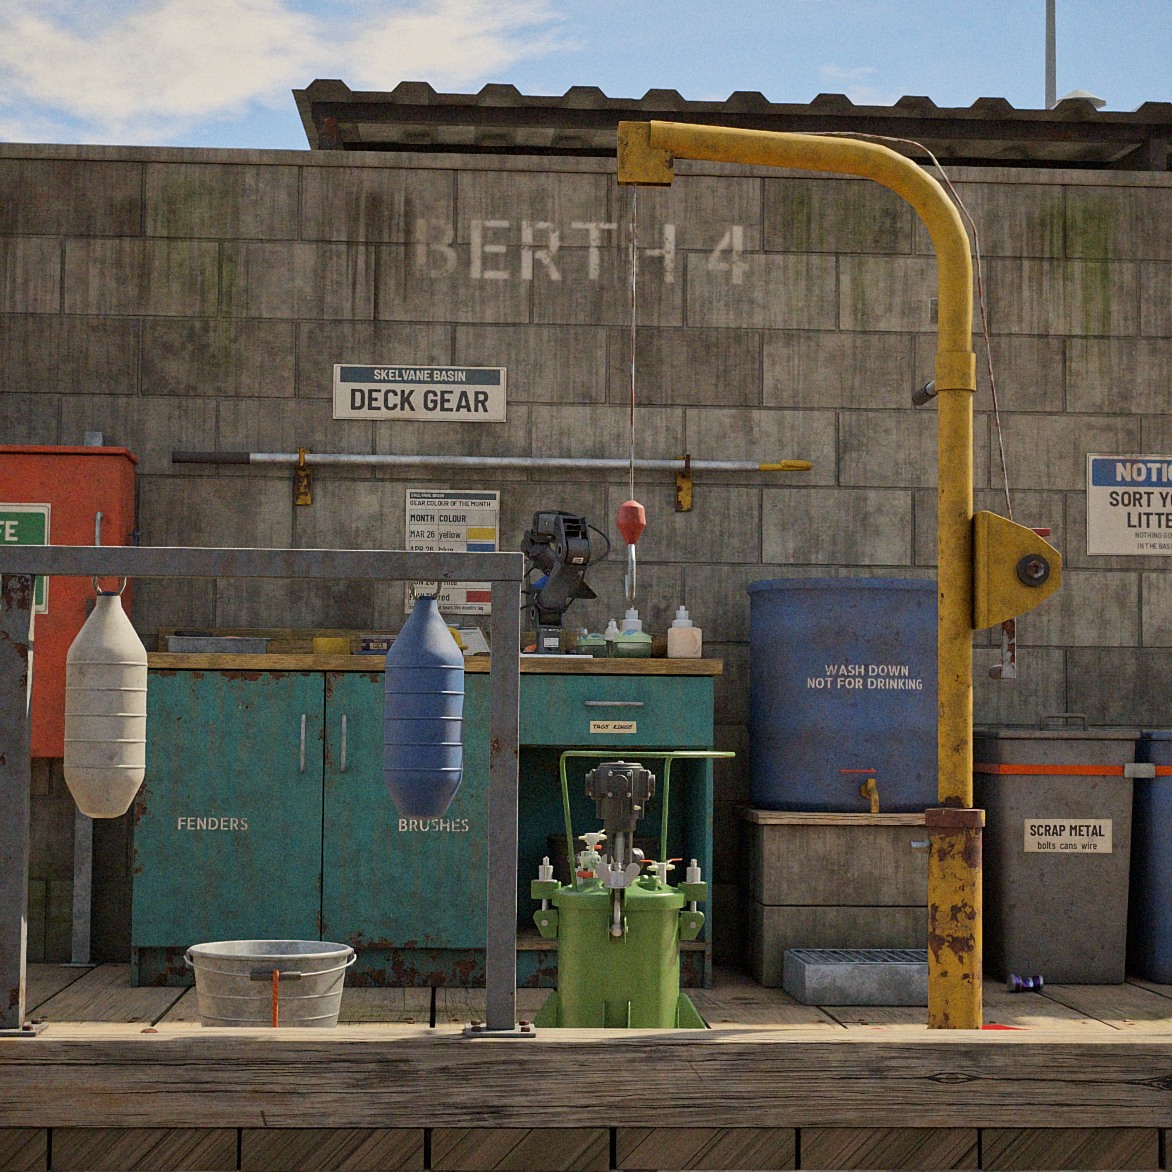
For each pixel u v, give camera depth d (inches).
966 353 170.78
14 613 154.33
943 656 170.03
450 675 158.70
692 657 238.48
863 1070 154.04
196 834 232.19
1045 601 264.29
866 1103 153.92
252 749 233.04
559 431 262.04
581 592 246.00
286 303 260.96
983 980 246.75
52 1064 150.78
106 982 235.88
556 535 236.10
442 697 158.20
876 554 263.41
